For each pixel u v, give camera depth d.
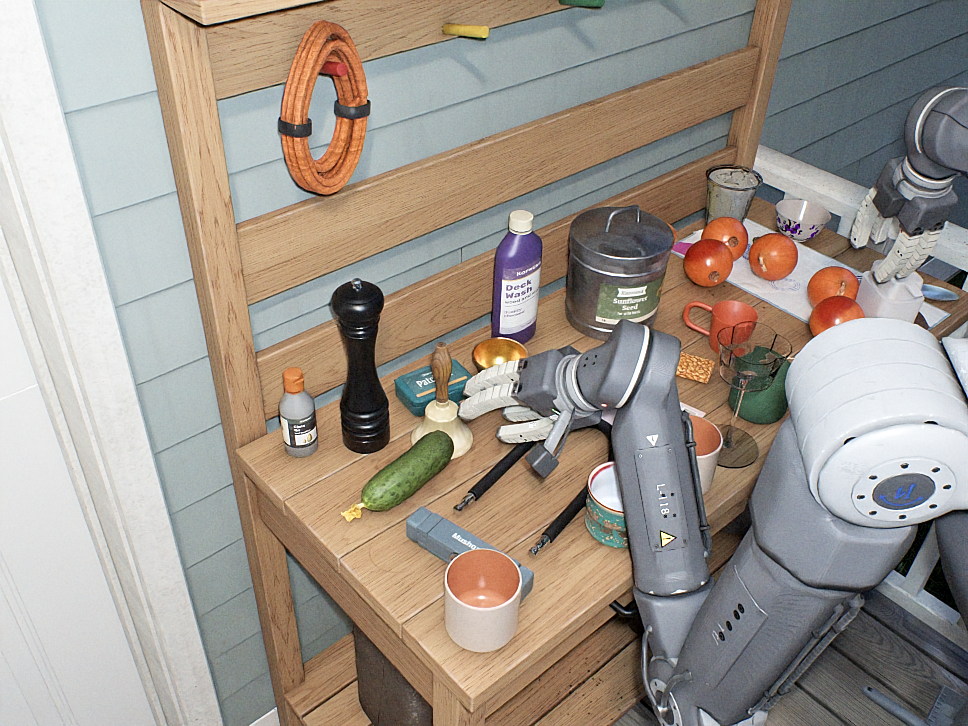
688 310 1.402
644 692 1.589
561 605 1.018
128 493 1.145
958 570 0.689
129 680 1.546
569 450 1.214
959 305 1.520
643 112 1.469
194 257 1.045
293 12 0.966
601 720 1.544
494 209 1.401
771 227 1.704
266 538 1.328
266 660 1.571
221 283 1.054
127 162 0.967
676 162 1.690
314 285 1.228
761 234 1.680
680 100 1.522
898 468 0.572
